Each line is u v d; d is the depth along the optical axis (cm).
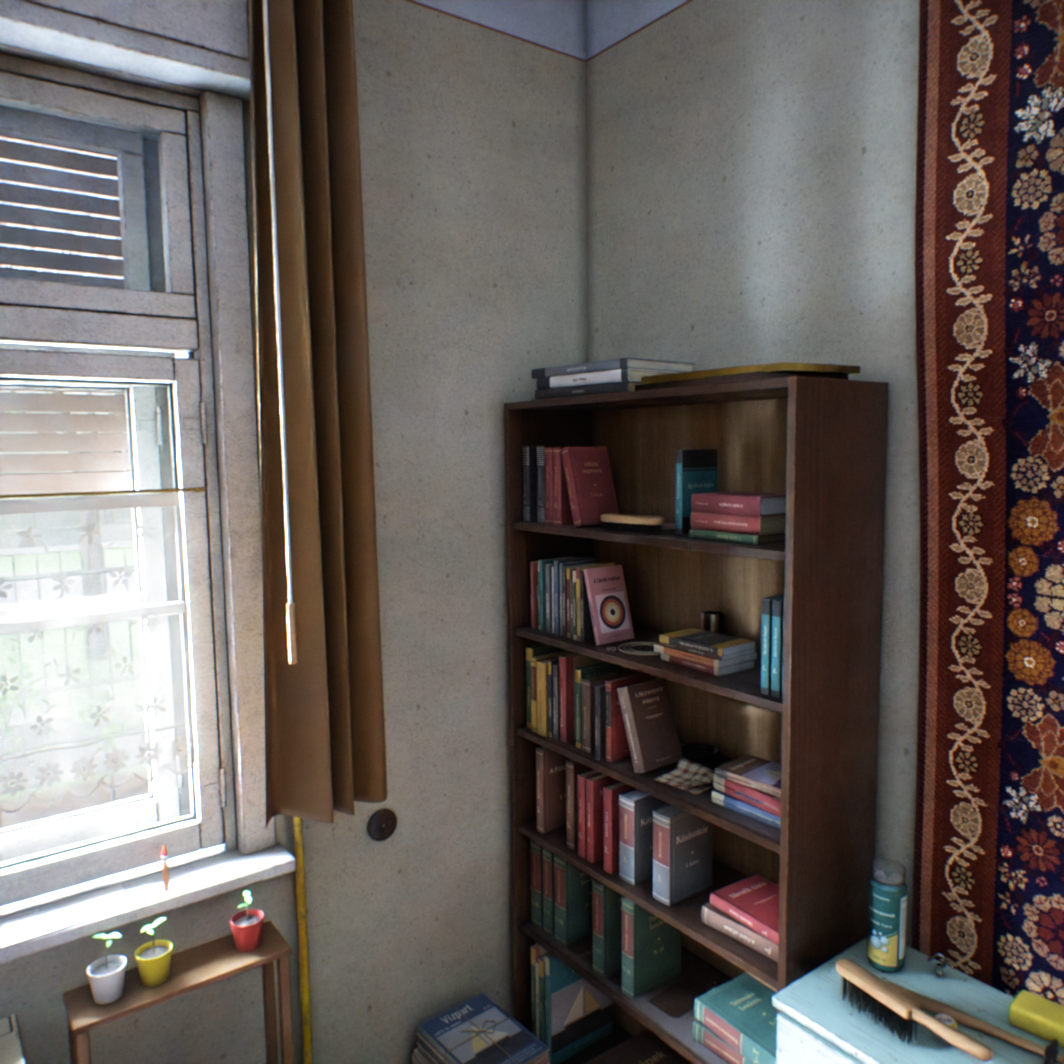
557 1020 232.7
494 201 220.3
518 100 222.5
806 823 161.8
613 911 213.4
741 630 201.6
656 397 178.1
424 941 224.1
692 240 208.3
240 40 168.4
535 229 228.8
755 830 168.2
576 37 232.3
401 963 220.3
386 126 200.7
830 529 159.5
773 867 198.9
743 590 200.3
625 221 226.7
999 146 148.3
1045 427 145.9
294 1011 203.2
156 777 181.3
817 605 158.8
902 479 168.7
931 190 157.5
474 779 230.0
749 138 192.5
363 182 198.3
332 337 167.8
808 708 159.5
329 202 165.0
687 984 209.7
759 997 190.4
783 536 173.1
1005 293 149.4
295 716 175.5
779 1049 151.4
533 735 225.7
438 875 225.3
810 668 158.9
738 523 171.8
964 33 151.4
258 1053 198.5
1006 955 156.9
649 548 224.9
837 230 176.3
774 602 161.8
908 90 162.1
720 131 199.0
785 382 151.8
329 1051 209.6
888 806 176.3
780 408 188.2
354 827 209.3
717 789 182.2
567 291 236.9
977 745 159.4
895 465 169.7
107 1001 159.9
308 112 166.3
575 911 227.3
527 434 226.5
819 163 178.6
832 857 168.1
